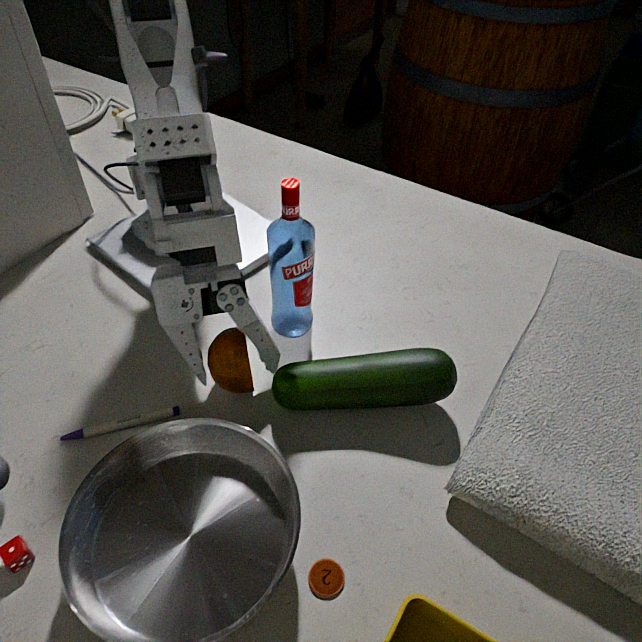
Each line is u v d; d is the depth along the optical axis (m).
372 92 2.671
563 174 2.471
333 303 0.534
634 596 0.333
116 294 0.534
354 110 2.645
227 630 0.296
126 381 0.460
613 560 0.335
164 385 0.459
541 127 1.533
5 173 0.509
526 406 0.430
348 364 0.425
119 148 0.731
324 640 0.329
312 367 0.424
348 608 0.342
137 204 0.642
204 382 0.433
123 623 0.322
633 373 0.457
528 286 0.560
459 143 1.583
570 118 1.562
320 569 0.356
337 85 3.080
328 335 0.504
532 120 1.513
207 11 2.405
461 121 1.541
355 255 0.587
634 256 2.066
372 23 3.816
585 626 0.338
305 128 2.709
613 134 2.433
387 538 0.373
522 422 0.419
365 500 0.392
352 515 0.384
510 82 1.448
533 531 0.353
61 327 0.501
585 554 0.341
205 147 0.368
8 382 0.456
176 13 0.374
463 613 0.342
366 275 0.564
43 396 0.447
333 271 0.567
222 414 0.440
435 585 0.353
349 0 4.186
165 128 0.363
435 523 0.382
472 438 0.405
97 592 0.333
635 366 0.462
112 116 0.795
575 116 1.573
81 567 0.332
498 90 1.461
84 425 0.429
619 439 0.411
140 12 0.374
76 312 0.515
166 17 0.381
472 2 1.375
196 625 0.322
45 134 0.528
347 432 0.432
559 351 0.470
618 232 2.171
